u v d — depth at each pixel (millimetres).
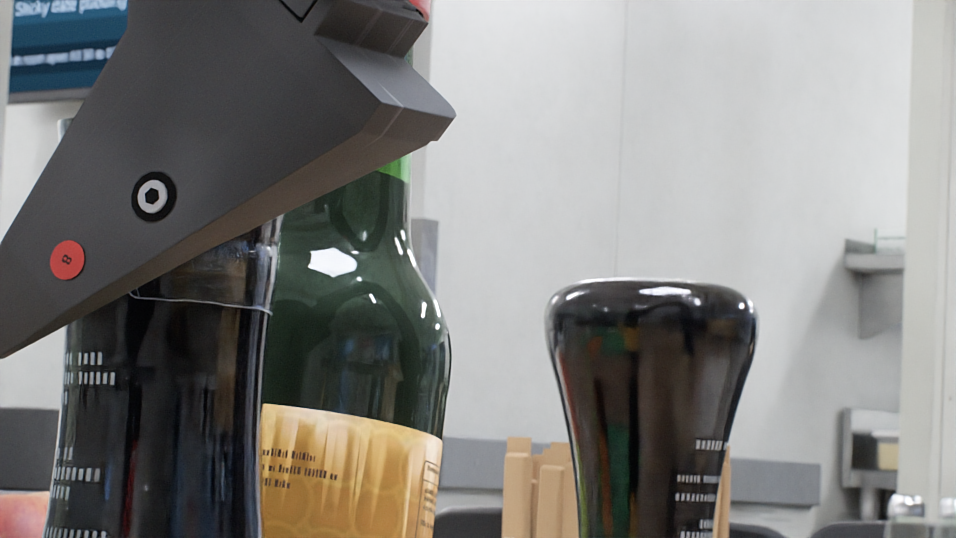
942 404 5602
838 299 6184
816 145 6099
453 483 4818
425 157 4799
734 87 5774
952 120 5662
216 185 412
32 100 5292
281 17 412
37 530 844
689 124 5606
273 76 412
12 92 5326
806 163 6056
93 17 5212
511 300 5027
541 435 5108
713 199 5689
